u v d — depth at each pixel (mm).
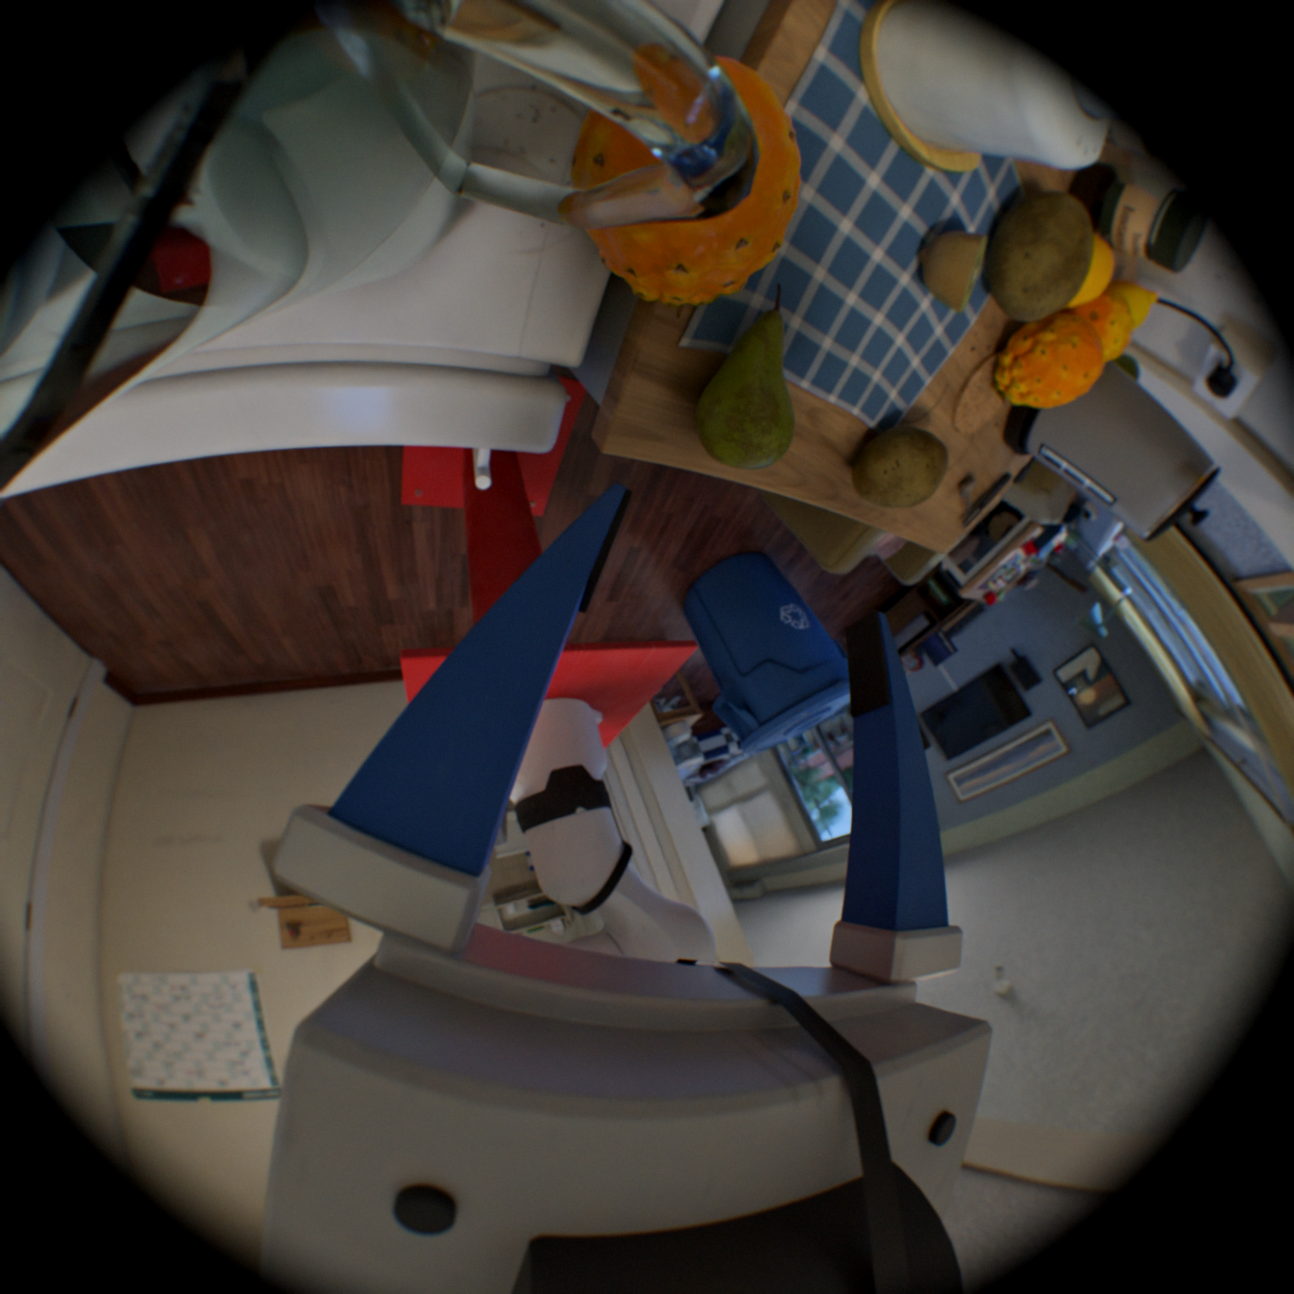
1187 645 714
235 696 1162
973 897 2051
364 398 146
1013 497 687
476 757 50
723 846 6150
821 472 281
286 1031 601
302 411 134
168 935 559
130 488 452
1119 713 1474
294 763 1158
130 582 611
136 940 472
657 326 151
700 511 1429
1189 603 381
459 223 93
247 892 811
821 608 2693
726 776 6008
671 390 187
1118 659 1485
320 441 153
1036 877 1644
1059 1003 803
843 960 62
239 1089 386
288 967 738
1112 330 100
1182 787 894
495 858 3302
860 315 159
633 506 1300
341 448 736
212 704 1096
